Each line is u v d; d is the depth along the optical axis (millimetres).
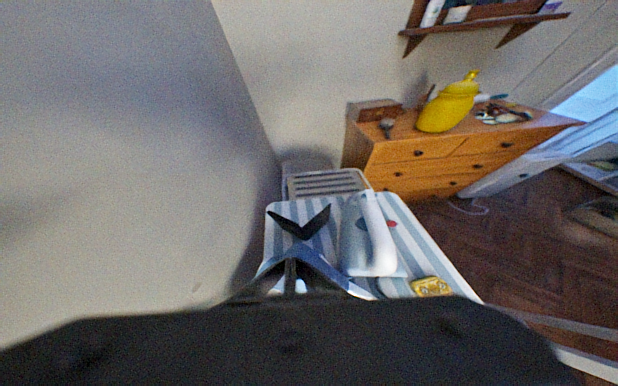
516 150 782
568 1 567
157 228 178
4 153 95
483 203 1334
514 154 808
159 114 213
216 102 390
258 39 591
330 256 338
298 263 102
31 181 102
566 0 565
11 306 87
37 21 119
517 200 1329
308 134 1018
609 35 669
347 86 770
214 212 289
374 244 226
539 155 879
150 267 162
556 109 1478
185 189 231
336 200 450
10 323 86
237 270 326
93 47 152
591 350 716
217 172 328
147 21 225
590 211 1063
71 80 131
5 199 92
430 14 520
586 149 1366
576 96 1359
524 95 892
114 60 169
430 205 1362
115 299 130
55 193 111
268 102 809
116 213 143
